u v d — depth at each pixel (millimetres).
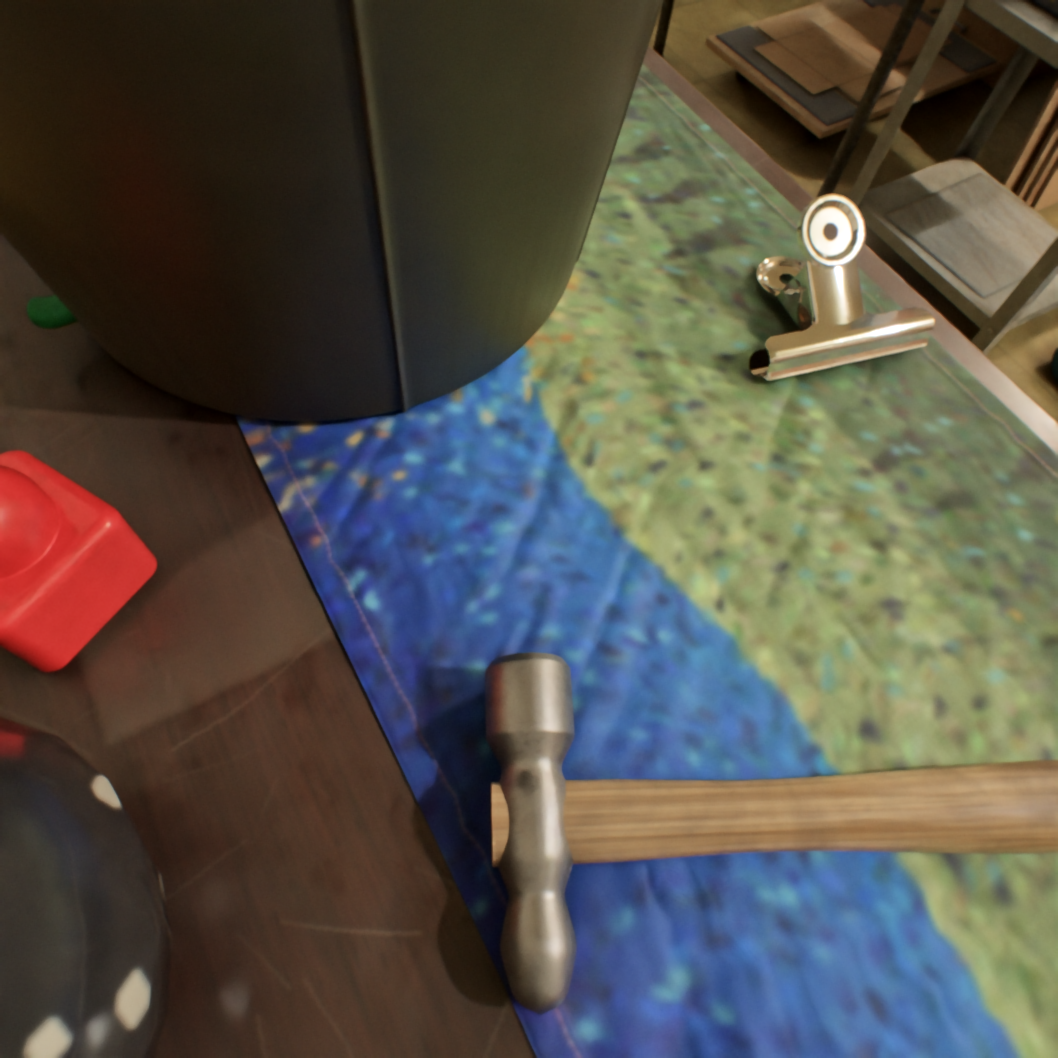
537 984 184
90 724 227
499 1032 194
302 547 258
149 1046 159
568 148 215
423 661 241
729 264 338
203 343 235
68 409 282
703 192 362
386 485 272
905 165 1694
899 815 206
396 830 217
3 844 134
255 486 270
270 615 246
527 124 192
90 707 229
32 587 206
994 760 235
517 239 232
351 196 185
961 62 1737
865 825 205
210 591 249
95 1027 137
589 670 242
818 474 285
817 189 1636
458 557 259
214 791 219
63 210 190
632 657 245
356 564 256
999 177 1691
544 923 189
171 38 142
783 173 374
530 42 171
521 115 188
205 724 228
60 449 273
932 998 202
